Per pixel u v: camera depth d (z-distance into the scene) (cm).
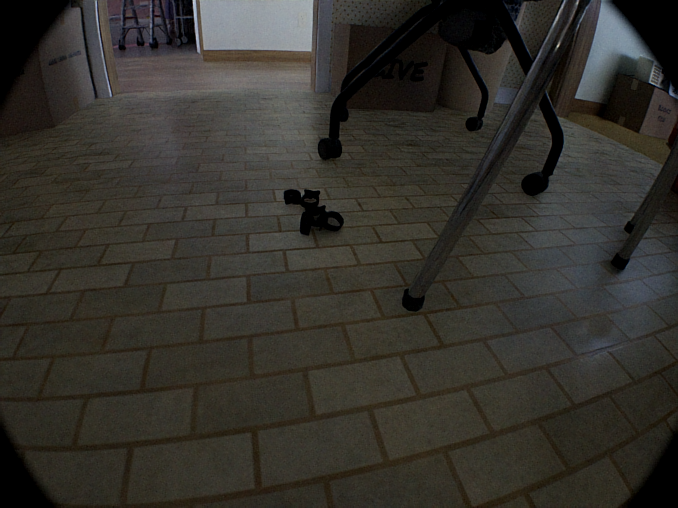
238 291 43.0
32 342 33.3
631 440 28.9
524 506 24.6
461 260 52.4
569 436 29.7
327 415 30.5
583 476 26.4
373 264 49.8
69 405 28.3
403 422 30.5
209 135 94.1
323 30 141.4
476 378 34.9
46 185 64.2
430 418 30.9
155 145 85.5
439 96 154.1
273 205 62.4
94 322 36.7
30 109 92.2
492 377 35.1
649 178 102.1
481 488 25.9
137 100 130.3
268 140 93.1
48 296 39.2
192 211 58.6
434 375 34.9
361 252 52.1
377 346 37.5
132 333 36.1
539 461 27.7
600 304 46.0
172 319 38.3
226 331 37.6
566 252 56.9
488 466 27.4
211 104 126.3
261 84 168.3
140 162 75.6
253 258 48.9
